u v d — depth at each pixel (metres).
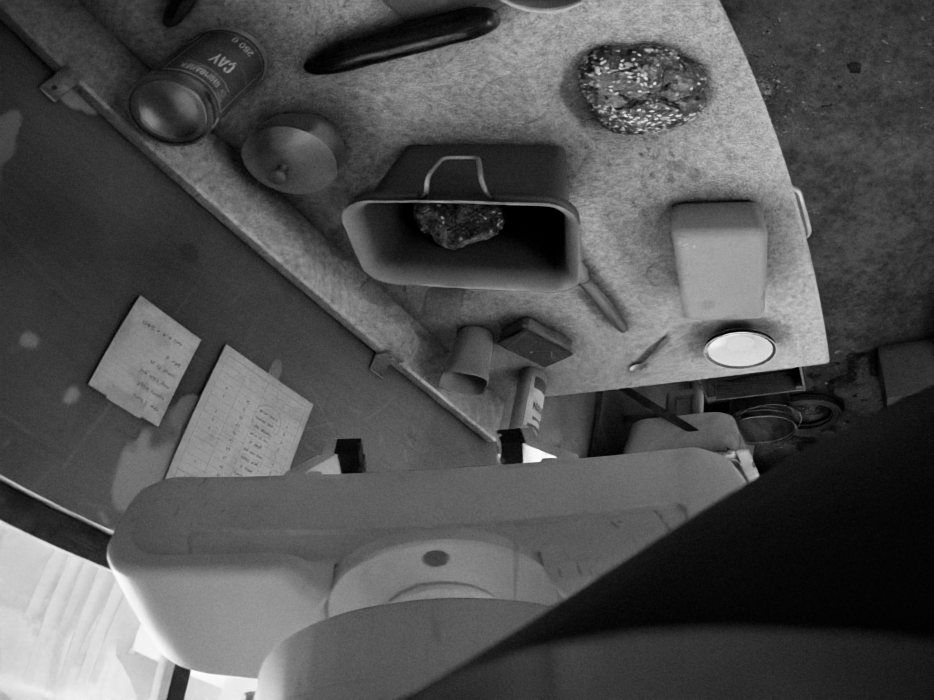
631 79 0.506
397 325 0.917
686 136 0.585
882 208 1.527
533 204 0.533
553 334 0.917
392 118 0.627
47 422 0.475
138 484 0.547
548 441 1.323
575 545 0.168
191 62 0.482
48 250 0.496
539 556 0.164
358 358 0.867
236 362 0.680
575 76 0.546
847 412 2.520
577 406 1.485
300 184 0.640
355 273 0.856
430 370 0.968
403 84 0.584
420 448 0.950
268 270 0.749
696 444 1.378
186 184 0.634
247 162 0.627
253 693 0.117
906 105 1.200
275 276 0.758
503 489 0.200
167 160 0.605
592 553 0.163
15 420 0.446
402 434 0.920
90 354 0.527
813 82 1.237
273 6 0.504
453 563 0.155
